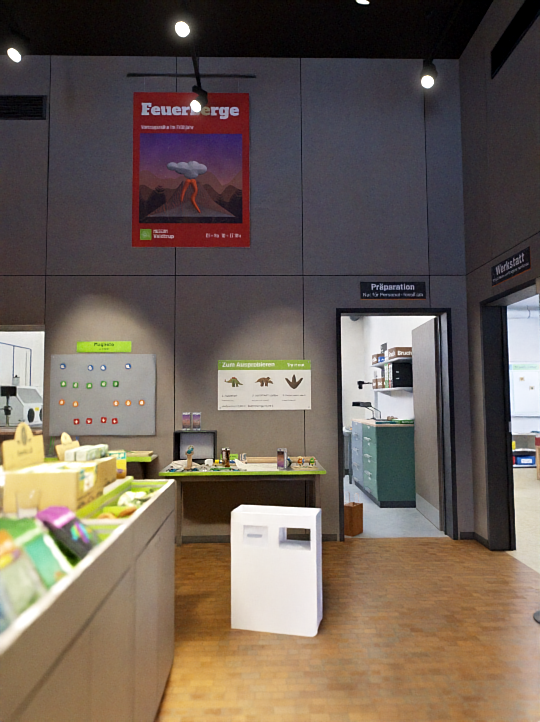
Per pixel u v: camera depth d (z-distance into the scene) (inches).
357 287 191.03
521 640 108.96
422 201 193.88
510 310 375.89
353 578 146.77
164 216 189.59
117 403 185.04
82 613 49.23
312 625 111.46
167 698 88.86
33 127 192.08
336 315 189.64
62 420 184.42
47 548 52.69
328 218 192.53
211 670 97.87
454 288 191.92
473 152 184.93
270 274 190.54
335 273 191.18
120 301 188.47
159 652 86.11
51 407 184.64
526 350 383.14
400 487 239.56
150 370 186.41
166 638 92.77
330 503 185.41
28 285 188.03
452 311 191.31
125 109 193.43
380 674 96.04
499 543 172.31
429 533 194.16
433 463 204.36
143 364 186.50
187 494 184.37
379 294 190.87
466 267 191.71
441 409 195.15
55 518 62.62
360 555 167.92
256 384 187.40
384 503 238.88
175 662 100.92
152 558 80.99
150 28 180.33
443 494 193.51
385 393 302.76
